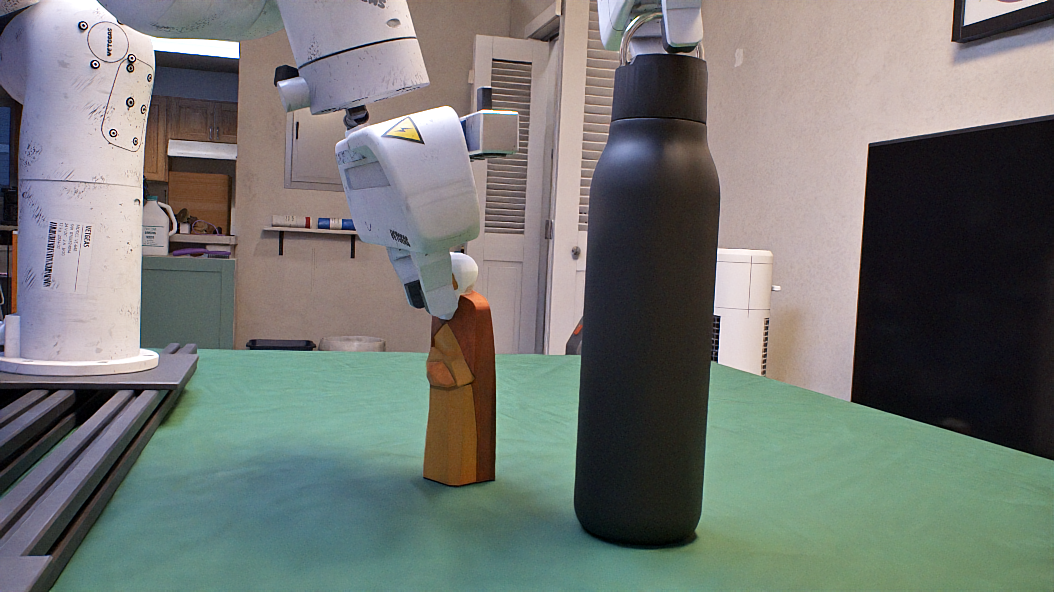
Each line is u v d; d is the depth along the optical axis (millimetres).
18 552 343
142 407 636
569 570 439
